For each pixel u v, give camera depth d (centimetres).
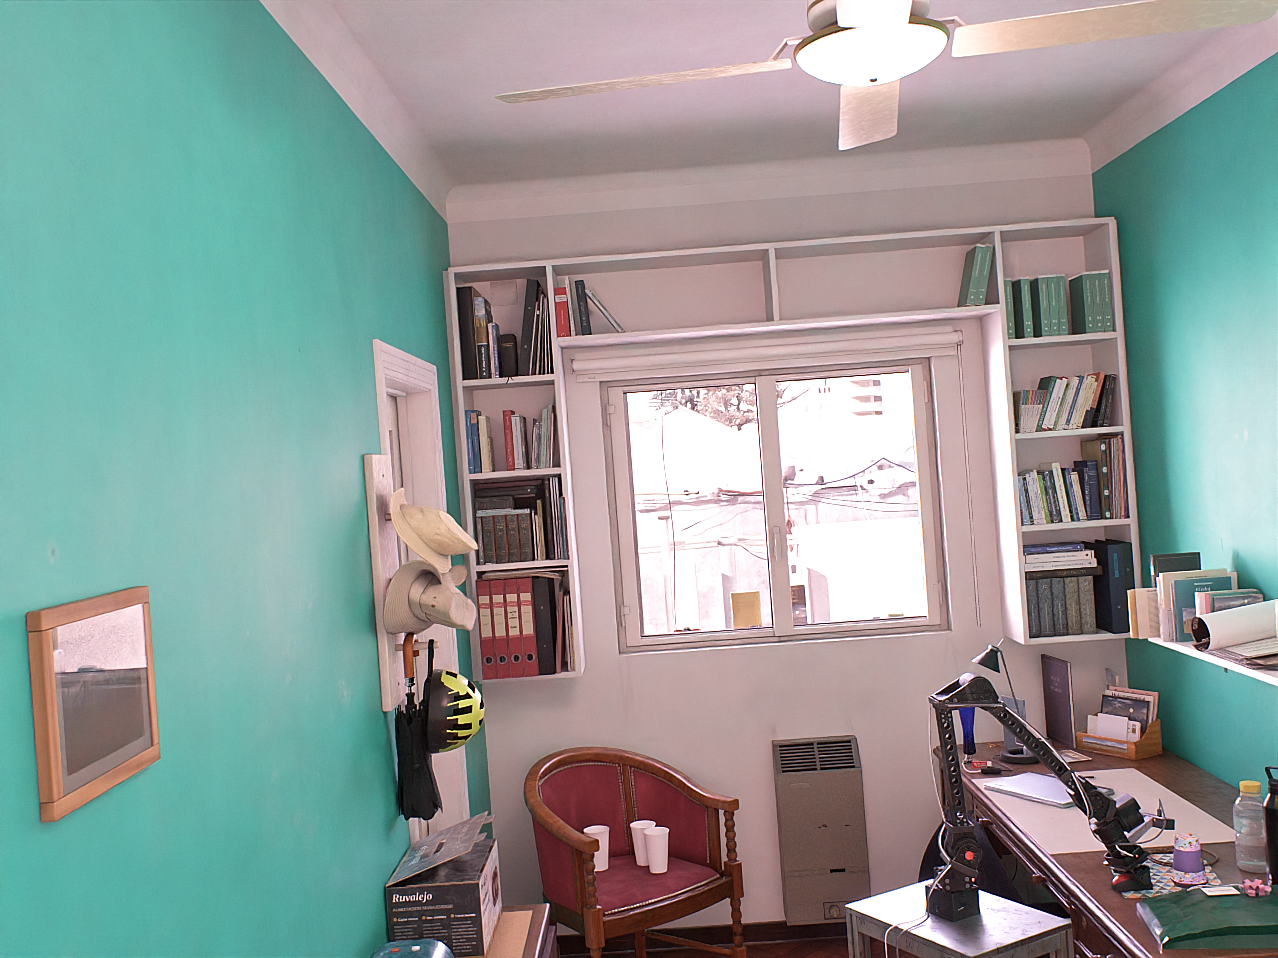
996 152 483.8
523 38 325.3
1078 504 459.8
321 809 255.2
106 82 175.3
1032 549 460.5
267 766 223.1
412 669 321.7
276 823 225.8
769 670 487.8
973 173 485.1
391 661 318.9
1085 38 219.7
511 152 439.7
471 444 462.0
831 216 486.0
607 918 407.6
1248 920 274.2
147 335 183.2
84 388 161.3
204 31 218.4
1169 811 372.3
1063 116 446.2
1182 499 423.0
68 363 157.4
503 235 488.0
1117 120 450.7
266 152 250.5
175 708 183.4
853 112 257.6
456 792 419.7
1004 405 461.0
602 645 488.7
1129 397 462.8
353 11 298.2
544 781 455.2
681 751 488.6
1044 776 414.2
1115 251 456.8
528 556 462.5
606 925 407.0
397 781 327.3
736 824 488.5
